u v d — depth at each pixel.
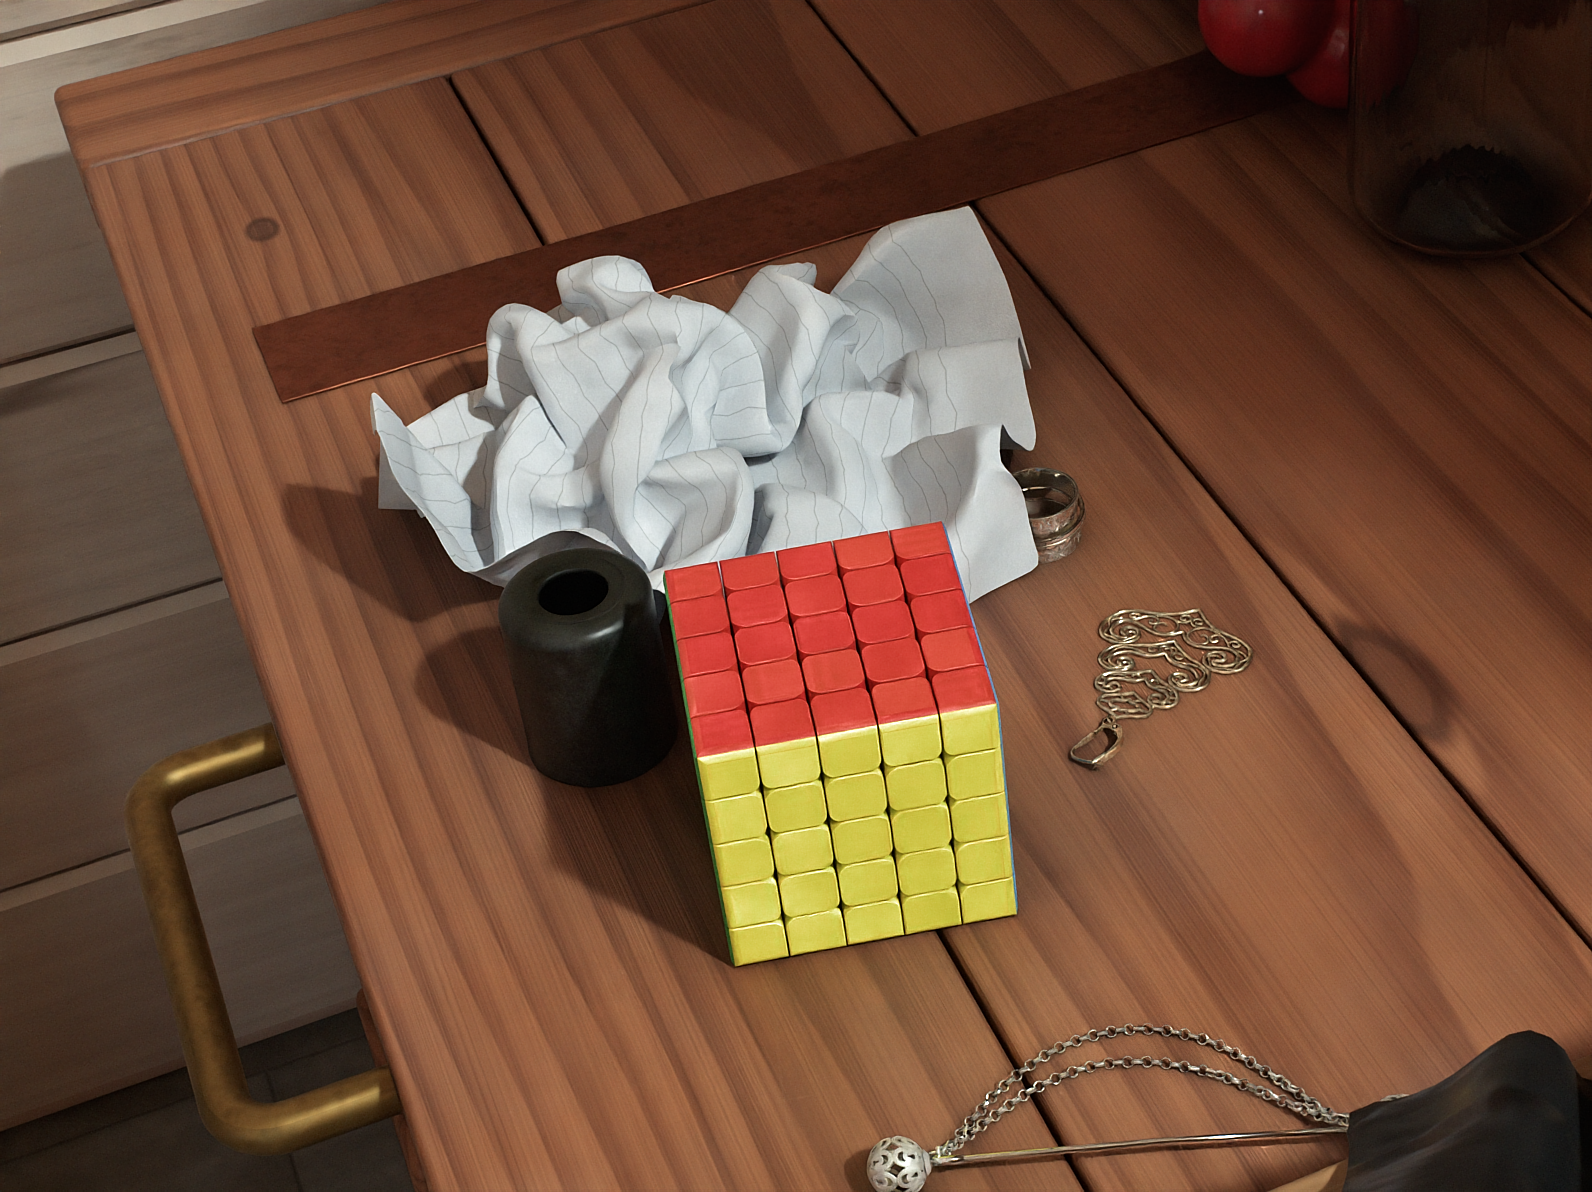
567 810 0.650
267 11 1.000
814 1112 0.575
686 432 0.712
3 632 1.110
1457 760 0.631
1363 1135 0.428
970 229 0.753
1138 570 0.692
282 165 0.884
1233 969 0.592
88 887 1.197
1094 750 0.646
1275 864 0.613
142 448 1.084
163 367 0.806
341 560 0.730
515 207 0.852
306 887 1.238
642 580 0.640
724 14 0.928
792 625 0.600
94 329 1.048
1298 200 0.808
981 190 0.829
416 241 0.843
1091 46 0.886
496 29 0.936
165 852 0.667
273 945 1.251
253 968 1.255
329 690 0.691
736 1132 0.573
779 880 0.593
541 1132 0.579
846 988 0.599
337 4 1.007
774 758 0.569
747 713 0.627
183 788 0.690
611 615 0.631
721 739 0.569
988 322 0.754
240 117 0.909
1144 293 0.782
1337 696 0.651
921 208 0.825
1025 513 0.688
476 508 0.732
